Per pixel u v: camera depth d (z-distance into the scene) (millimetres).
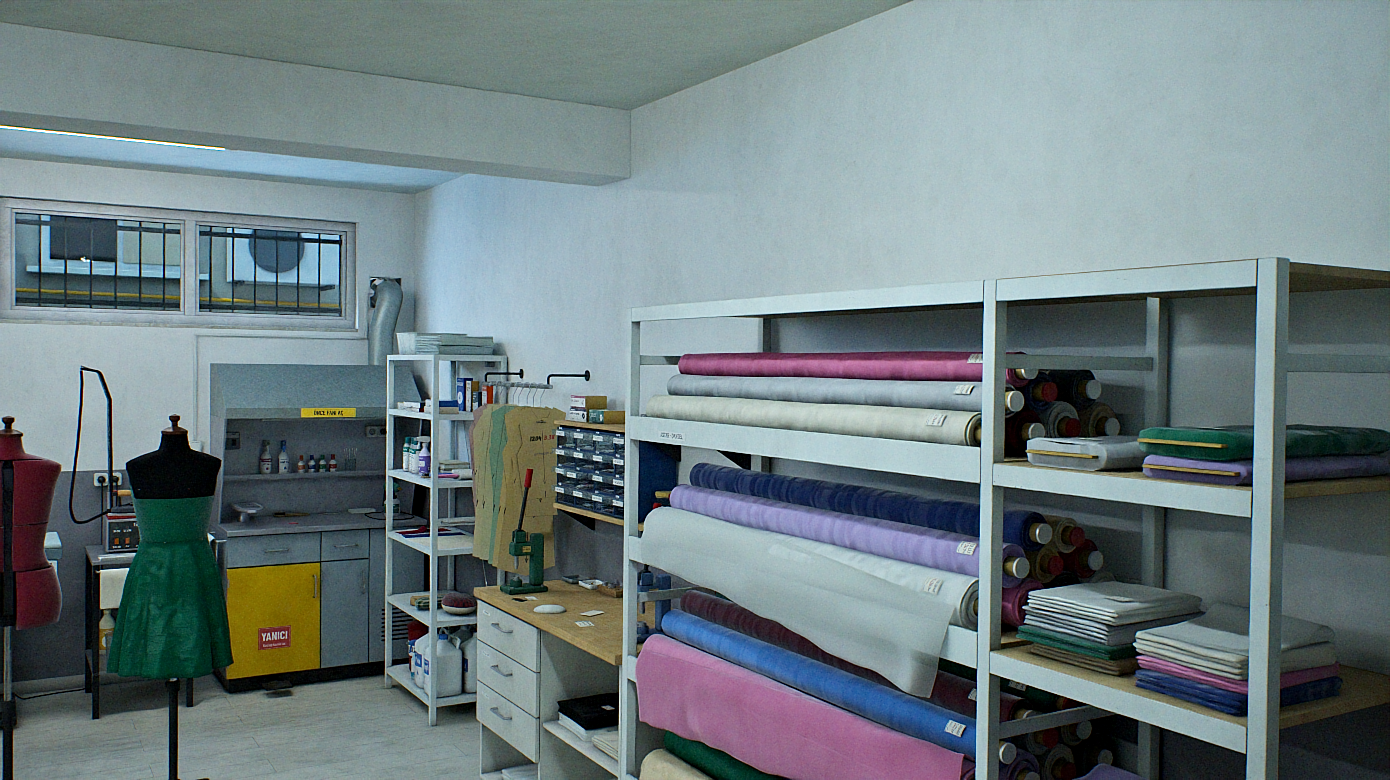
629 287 4872
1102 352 2792
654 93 4557
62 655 6408
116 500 6430
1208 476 1981
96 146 5846
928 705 2673
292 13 3570
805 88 3816
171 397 6661
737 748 3141
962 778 2477
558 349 5485
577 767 4450
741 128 4143
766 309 3037
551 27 3683
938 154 3278
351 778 5096
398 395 6885
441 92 4440
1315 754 2342
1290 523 2387
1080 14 2850
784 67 3917
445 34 3777
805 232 3815
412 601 6229
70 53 3799
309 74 4188
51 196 6329
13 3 3506
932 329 3298
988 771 2363
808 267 3801
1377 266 2237
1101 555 2640
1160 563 2625
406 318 7351
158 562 4615
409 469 6354
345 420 7153
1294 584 2380
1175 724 1985
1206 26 2553
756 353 3354
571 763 4437
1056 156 2914
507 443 5282
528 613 4394
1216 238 2532
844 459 2758
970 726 2543
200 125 4006
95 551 6165
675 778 3502
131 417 6557
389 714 6030
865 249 3552
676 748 3624
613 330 4998
